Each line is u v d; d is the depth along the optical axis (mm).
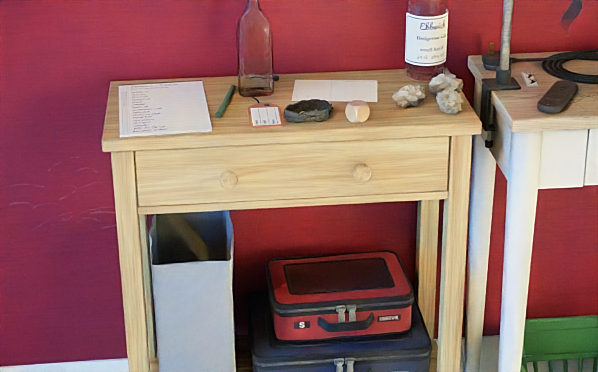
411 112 1980
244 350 2320
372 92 2064
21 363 2388
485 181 2243
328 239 2340
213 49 2154
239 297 2375
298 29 2154
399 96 1982
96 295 2341
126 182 1931
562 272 2425
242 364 2274
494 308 2445
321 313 2139
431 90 2045
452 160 1972
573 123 1903
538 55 2175
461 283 2073
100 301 2347
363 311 2149
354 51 2182
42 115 2175
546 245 2394
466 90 2237
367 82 2110
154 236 2194
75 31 2115
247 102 2029
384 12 2157
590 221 2381
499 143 2039
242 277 2356
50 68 2139
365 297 2145
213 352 2094
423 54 2080
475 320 2375
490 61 2092
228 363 2105
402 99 1988
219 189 1952
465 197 2004
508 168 1987
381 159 1959
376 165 1962
